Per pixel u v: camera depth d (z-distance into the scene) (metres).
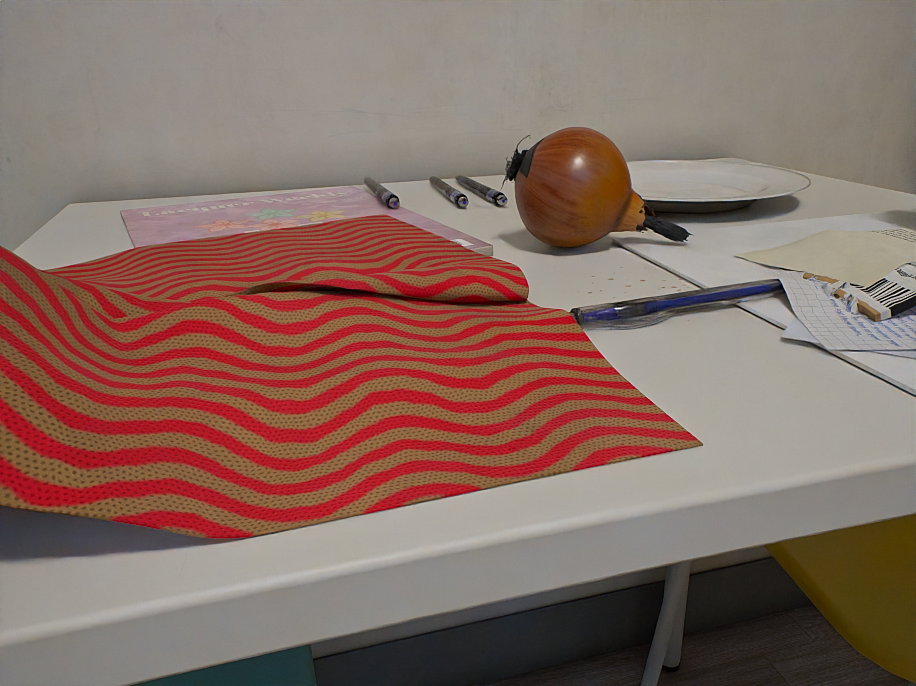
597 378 0.297
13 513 0.222
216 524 0.208
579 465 0.236
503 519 0.212
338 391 0.272
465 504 0.220
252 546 0.204
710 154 0.856
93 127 0.676
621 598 1.077
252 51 0.688
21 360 0.217
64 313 0.263
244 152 0.718
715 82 0.824
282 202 0.639
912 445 0.246
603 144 0.454
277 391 0.267
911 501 0.246
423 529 0.209
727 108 0.840
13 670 0.179
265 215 0.589
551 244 0.483
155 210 0.617
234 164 0.720
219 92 0.693
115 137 0.684
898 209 0.574
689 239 0.495
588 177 0.444
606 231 0.472
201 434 0.239
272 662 0.531
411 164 0.766
